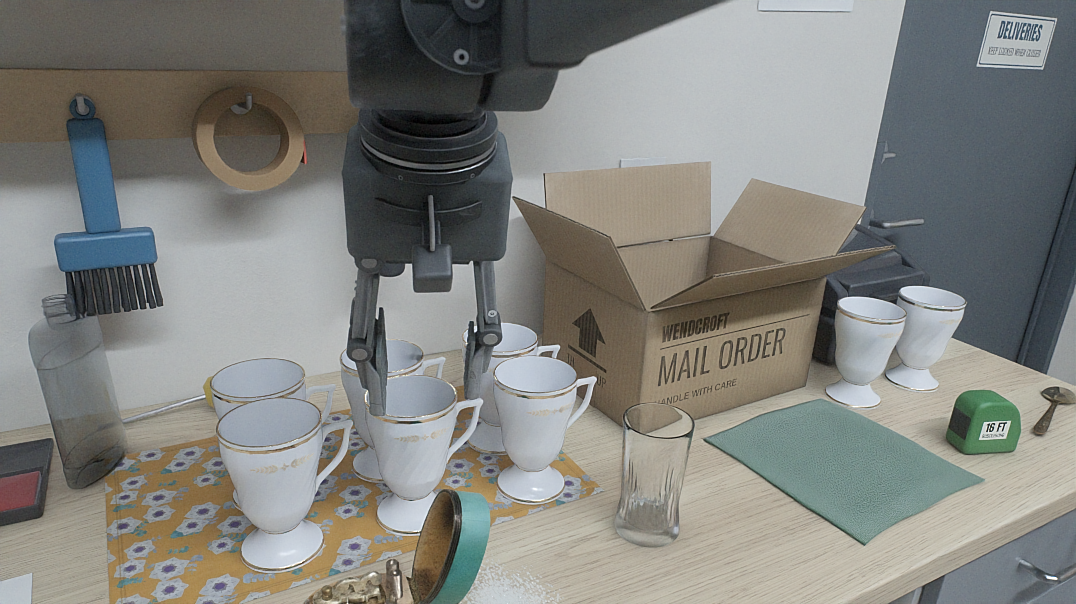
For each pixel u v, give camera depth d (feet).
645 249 3.546
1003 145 5.731
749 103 4.010
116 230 2.526
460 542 1.801
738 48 3.847
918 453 2.871
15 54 2.404
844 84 4.318
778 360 3.211
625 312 2.824
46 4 2.400
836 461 2.797
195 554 2.175
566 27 0.715
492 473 2.631
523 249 3.615
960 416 2.890
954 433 2.929
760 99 4.039
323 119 2.883
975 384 3.496
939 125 5.259
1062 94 5.894
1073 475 2.793
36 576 2.068
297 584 2.080
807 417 3.105
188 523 2.304
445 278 1.467
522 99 1.128
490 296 1.893
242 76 2.693
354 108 2.927
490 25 0.999
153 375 2.957
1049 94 5.804
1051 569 3.093
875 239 3.971
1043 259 6.637
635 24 0.611
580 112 3.513
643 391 2.830
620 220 3.433
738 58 3.869
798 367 3.306
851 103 4.401
